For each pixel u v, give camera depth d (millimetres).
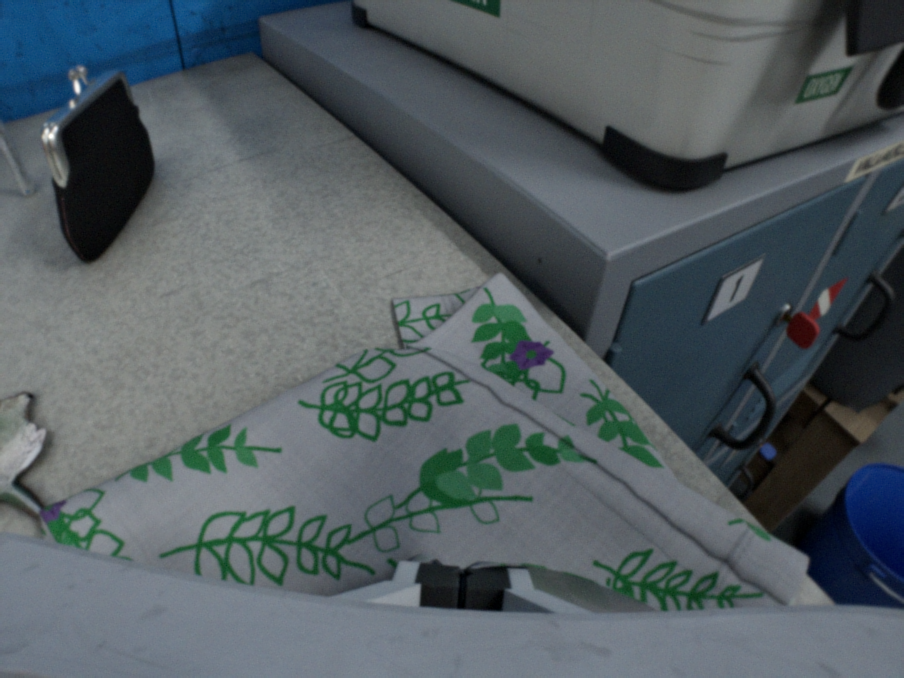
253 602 78
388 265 257
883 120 342
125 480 162
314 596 85
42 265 261
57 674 51
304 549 155
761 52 200
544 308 239
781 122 249
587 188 241
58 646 56
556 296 247
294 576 151
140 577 80
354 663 63
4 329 227
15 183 327
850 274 489
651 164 235
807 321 385
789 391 696
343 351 220
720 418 510
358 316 234
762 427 459
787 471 932
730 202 242
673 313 276
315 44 389
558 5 236
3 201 310
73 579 74
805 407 894
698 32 185
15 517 164
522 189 240
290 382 209
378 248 265
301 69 416
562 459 158
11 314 235
